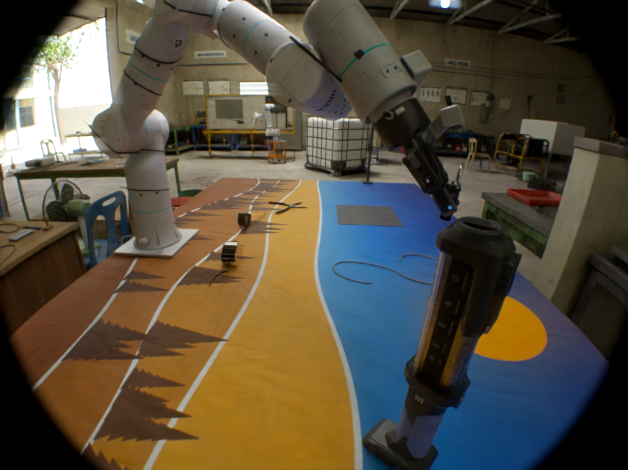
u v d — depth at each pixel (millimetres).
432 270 828
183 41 624
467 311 219
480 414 409
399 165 7460
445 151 9261
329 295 704
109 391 424
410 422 301
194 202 1378
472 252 206
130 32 6348
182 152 8934
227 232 1050
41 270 1124
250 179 1861
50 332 527
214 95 7301
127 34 6243
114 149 706
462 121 344
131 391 430
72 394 404
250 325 598
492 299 208
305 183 1795
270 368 497
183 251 901
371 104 391
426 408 279
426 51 8616
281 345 549
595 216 868
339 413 419
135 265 808
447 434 382
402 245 983
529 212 1333
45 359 459
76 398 399
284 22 8335
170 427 381
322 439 380
